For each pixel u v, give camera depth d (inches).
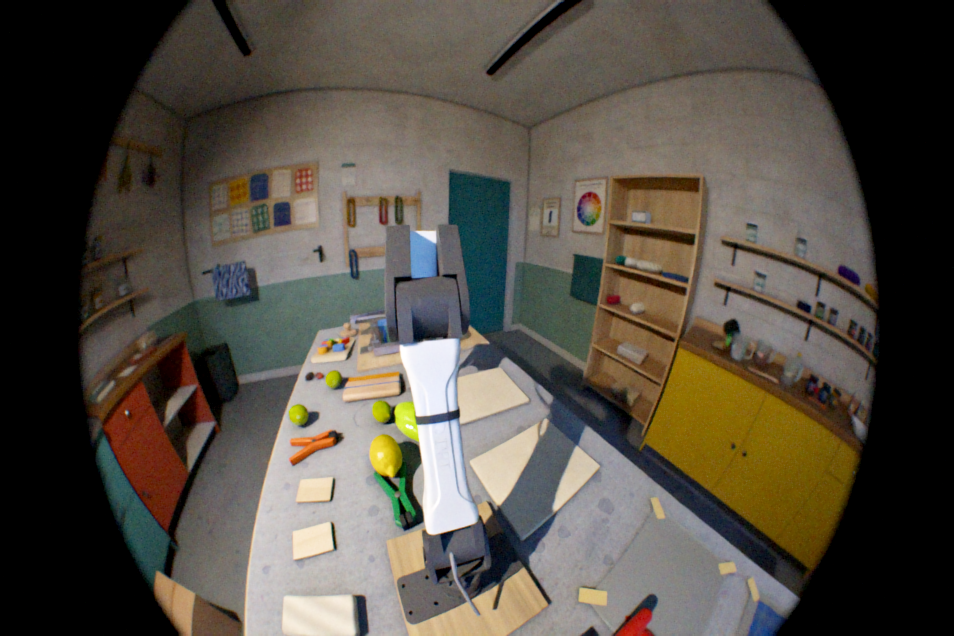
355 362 32.69
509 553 11.03
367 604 7.69
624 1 21.43
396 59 51.52
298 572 7.82
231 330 63.01
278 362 78.42
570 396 82.85
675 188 50.06
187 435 32.40
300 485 13.36
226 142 41.55
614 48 38.11
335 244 80.14
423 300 8.56
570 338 105.76
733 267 39.14
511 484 16.22
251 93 38.78
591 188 81.38
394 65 54.43
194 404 37.15
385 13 31.62
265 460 43.44
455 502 8.17
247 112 42.43
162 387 27.36
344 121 65.75
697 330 48.85
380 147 76.77
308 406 22.41
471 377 30.30
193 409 36.96
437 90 73.56
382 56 48.61
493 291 130.55
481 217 112.66
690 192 46.74
